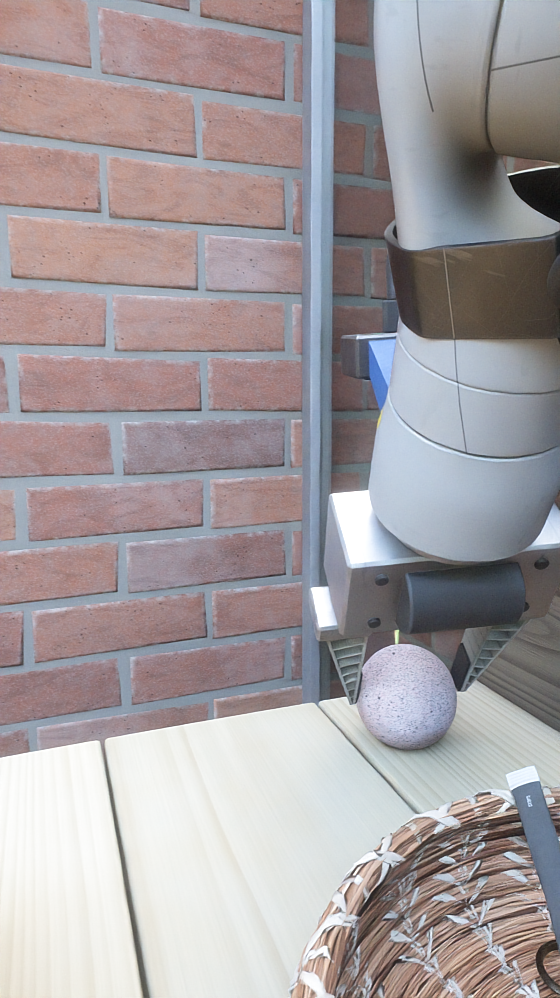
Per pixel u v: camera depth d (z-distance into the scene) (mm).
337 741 401
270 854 302
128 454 805
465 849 262
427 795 347
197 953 250
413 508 251
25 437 763
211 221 802
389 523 267
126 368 791
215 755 386
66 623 806
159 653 854
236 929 261
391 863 224
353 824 323
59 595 799
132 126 759
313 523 867
